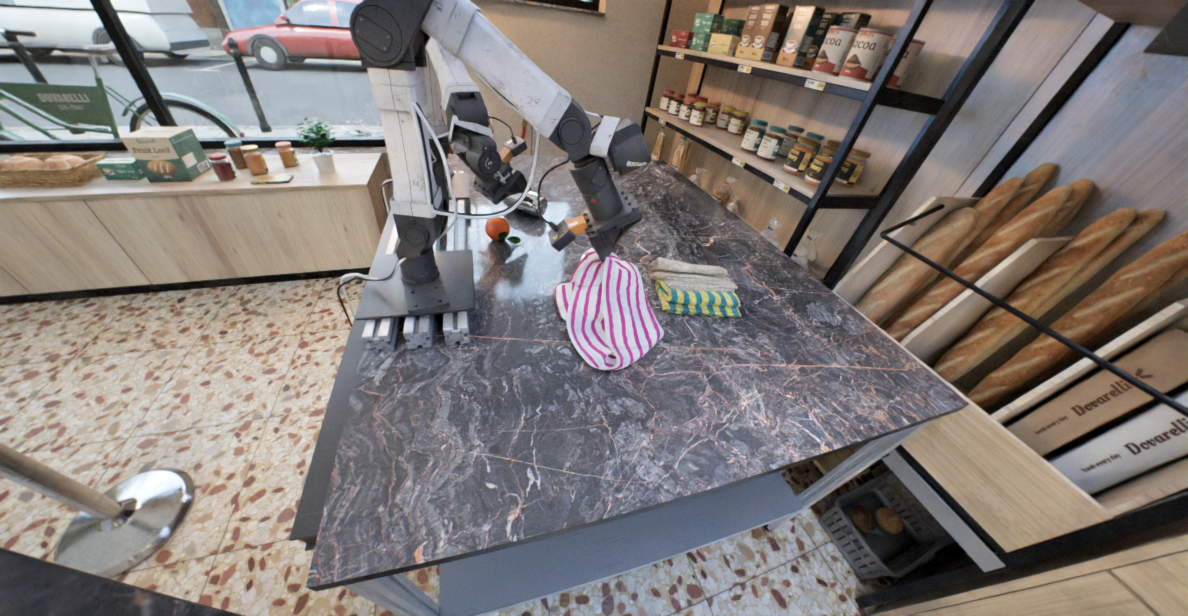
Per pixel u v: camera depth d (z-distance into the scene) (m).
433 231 0.539
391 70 0.393
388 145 0.457
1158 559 0.463
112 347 1.315
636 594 0.925
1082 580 0.538
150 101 1.497
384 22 0.354
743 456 0.479
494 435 0.464
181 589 0.799
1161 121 0.620
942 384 0.636
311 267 1.709
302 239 1.606
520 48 1.752
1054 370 0.802
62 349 1.274
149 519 0.869
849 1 1.147
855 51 0.912
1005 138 0.852
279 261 1.638
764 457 0.480
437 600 0.864
